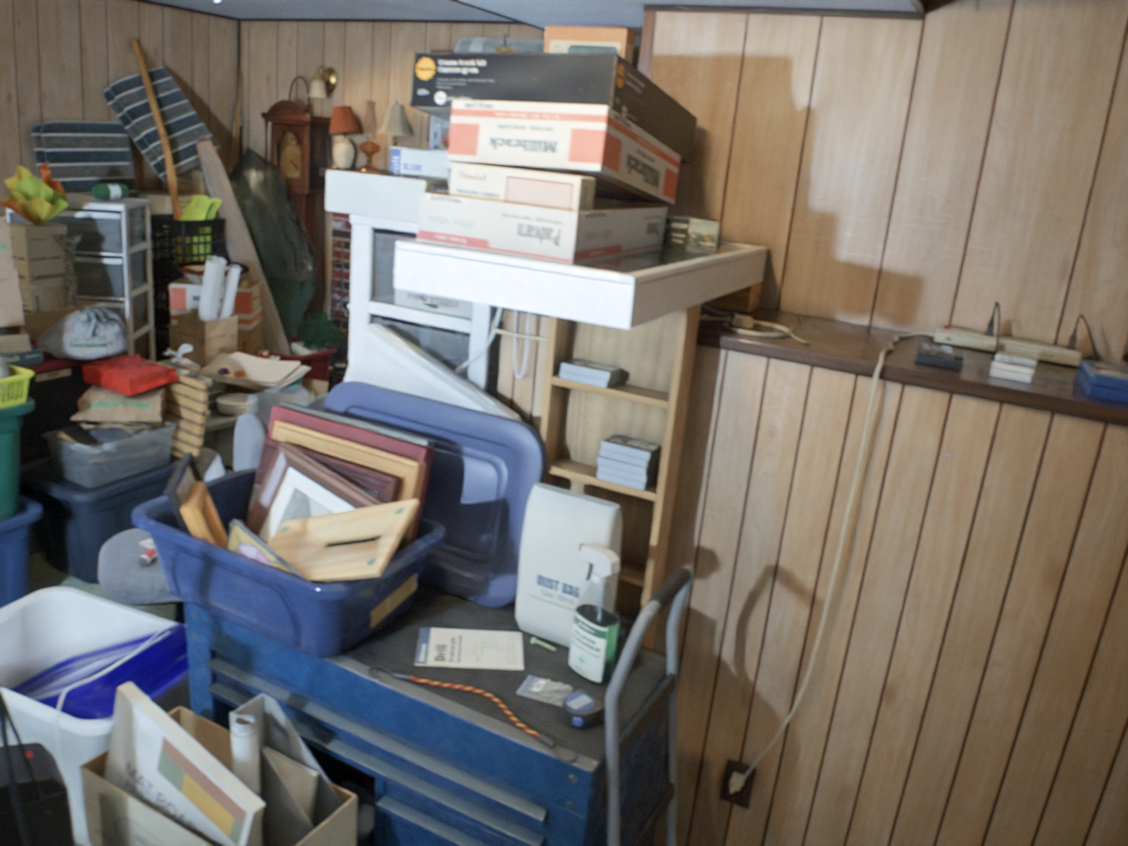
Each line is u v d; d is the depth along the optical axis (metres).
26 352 3.256
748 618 1.960
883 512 1.771
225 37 5.913
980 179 1.953
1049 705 1.698
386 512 1.766
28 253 3.788
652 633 1.994
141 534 2.763
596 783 1.546
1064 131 1.855
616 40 2.311
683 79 2.211
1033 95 1.866
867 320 2.134
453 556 2.058
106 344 3.393
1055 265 1.920
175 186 5.179
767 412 1.837
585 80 1.644
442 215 1.581
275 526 1.991
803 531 1.857
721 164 2.215
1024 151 1.899
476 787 1.632
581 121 1.575
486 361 2.102
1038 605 1.669
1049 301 1.941
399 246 1.590
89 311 3.405
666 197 1.983
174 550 1.850
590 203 1.599
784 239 2.184
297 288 5.678
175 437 3.591
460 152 1.670
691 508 1.966
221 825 1.571
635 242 1.776
